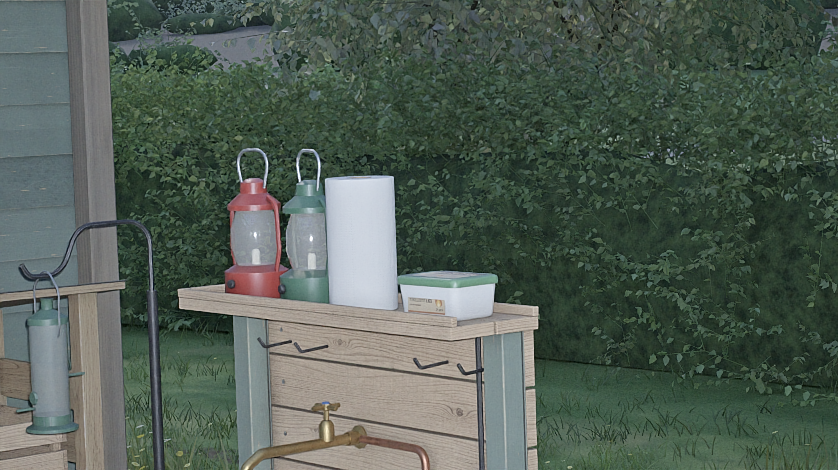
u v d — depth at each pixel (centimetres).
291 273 378.1
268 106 1832.5
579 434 1219.0
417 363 360.4
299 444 376.3
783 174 1408.4
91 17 465.8
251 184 391.1
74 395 445.0
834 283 1326.2
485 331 342.6
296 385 400.4
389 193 363.6
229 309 386.1
